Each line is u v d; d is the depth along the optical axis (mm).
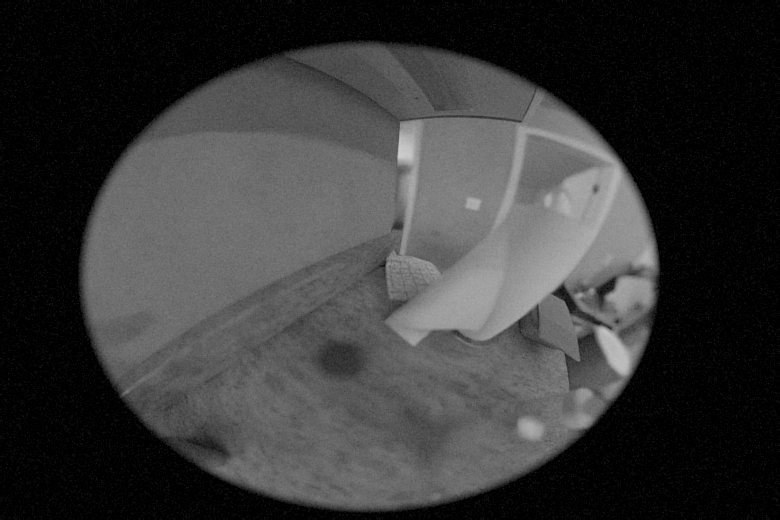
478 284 168
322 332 247
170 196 54
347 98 98
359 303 320
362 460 55
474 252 178
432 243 1380
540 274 104
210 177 79
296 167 156
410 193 1164
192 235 97
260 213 160
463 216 1035
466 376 162
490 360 179
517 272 128
